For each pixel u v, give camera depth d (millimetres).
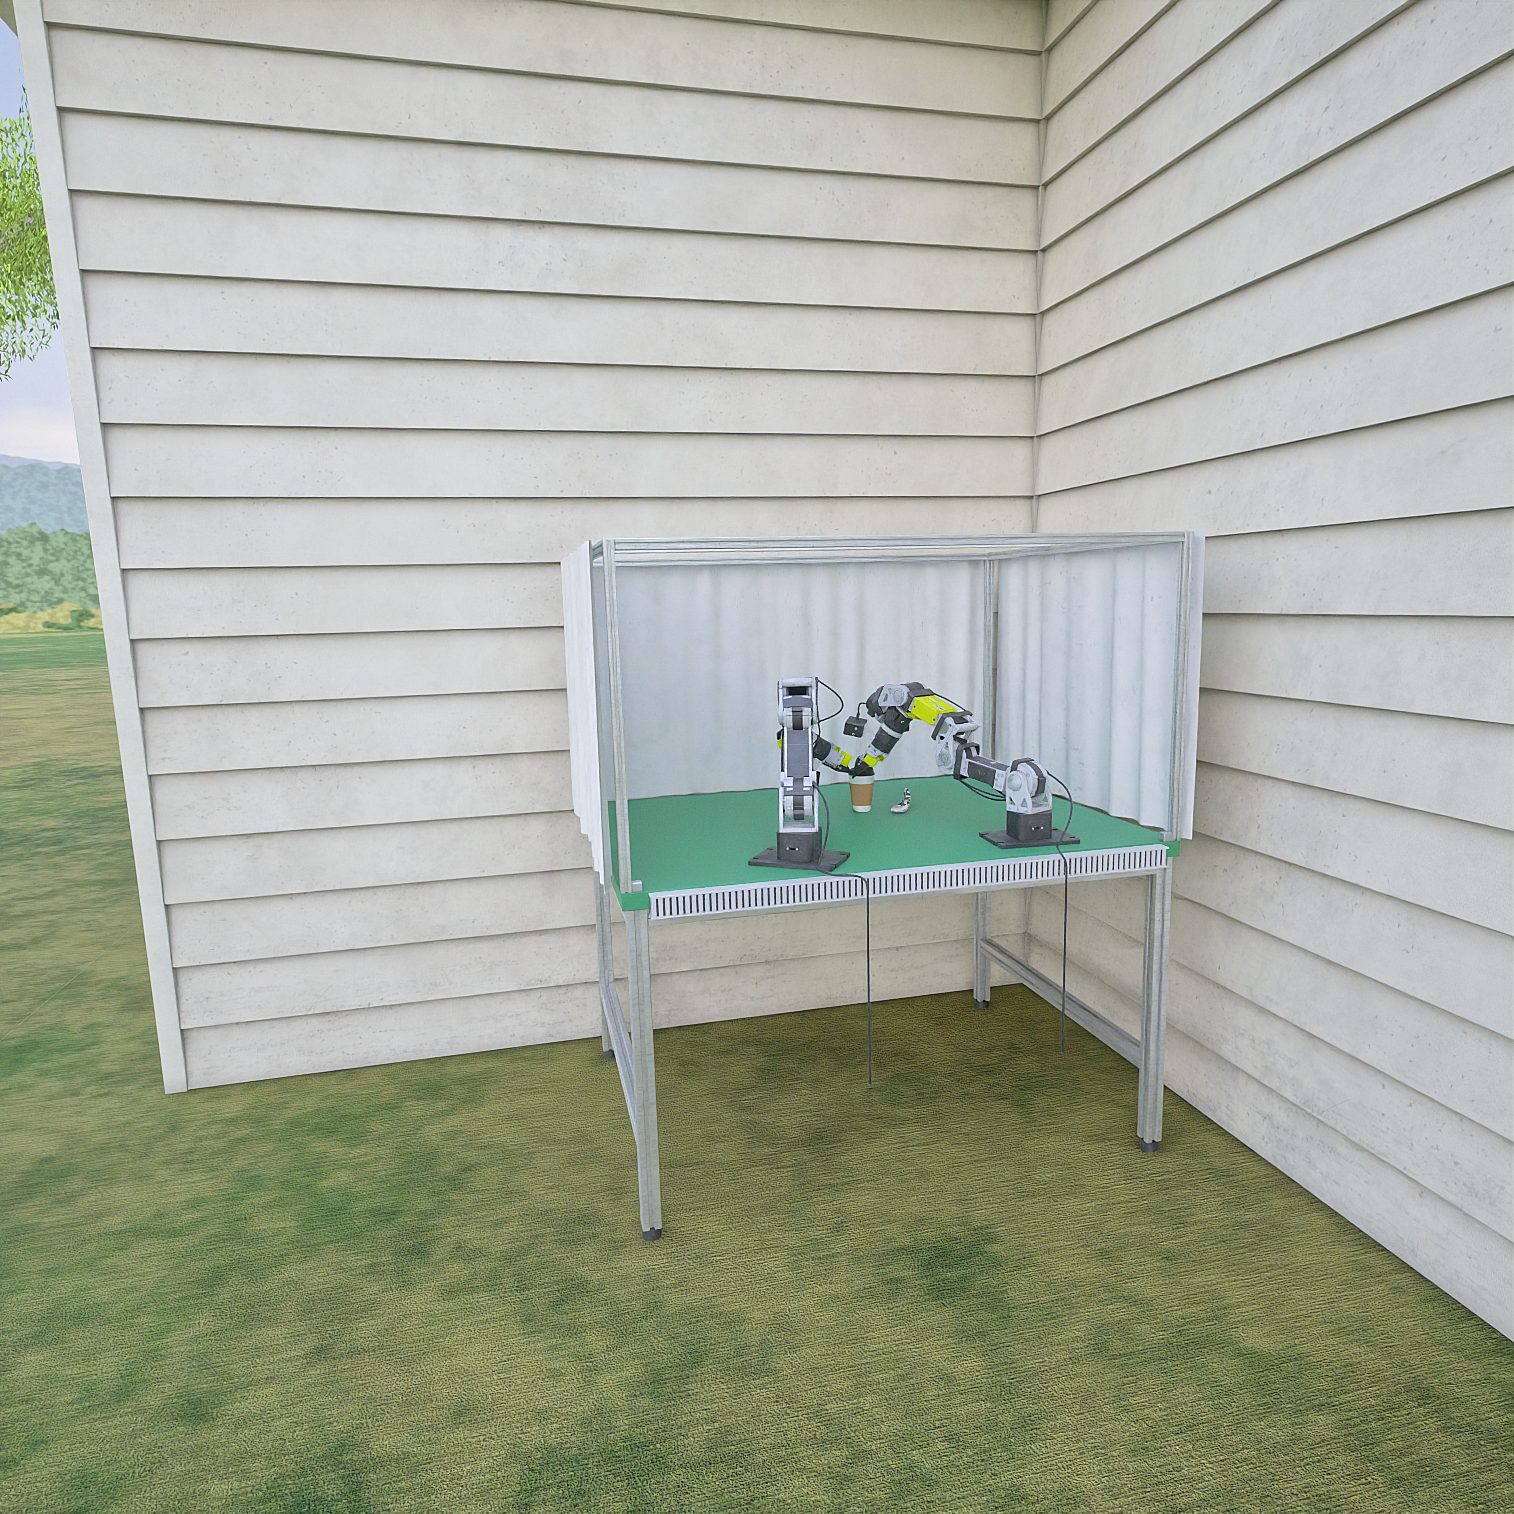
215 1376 1695
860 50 2720
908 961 3176
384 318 2539
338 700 2658
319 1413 1611
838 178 2759
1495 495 1626
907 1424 1556
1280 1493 1427
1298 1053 2137
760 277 2740
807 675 2852
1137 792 2349
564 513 2718
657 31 2592
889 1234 2013
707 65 2626
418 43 2461
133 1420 1611
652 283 2673
